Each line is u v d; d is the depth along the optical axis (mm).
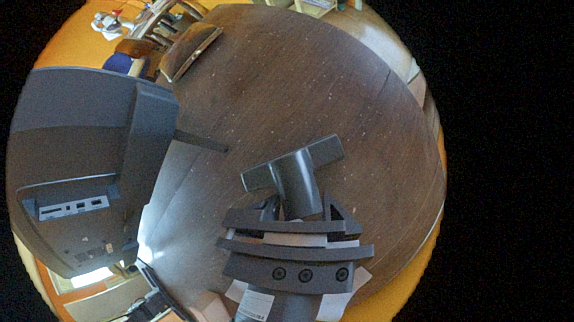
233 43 163
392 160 75
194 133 221
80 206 122
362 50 60
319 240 59
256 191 177
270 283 56
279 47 130
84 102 75
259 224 86
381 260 74
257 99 161
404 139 56
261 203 120
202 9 703
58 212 80
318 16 350
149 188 208
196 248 252
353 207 112
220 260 223
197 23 164
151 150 163
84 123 85
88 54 758
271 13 114
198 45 171
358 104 94
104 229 167
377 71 58
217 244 88
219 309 221
